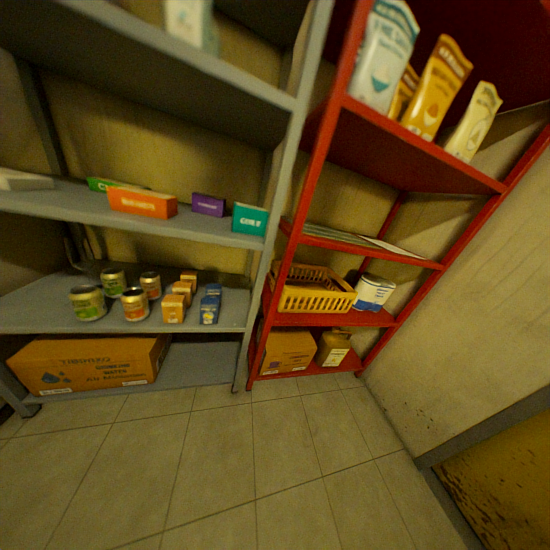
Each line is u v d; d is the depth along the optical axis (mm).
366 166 718
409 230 947
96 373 605
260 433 738
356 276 1237
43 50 386
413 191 916
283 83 615
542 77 485
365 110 374
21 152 575
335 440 785
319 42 304
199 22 275
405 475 736
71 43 324
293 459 691
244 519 538
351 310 891
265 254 496
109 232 753
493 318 609
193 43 284
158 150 652
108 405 695
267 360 804
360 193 933
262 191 784
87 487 518
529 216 562
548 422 524
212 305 572
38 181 410
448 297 741
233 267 984
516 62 467
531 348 527
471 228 664
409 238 941
